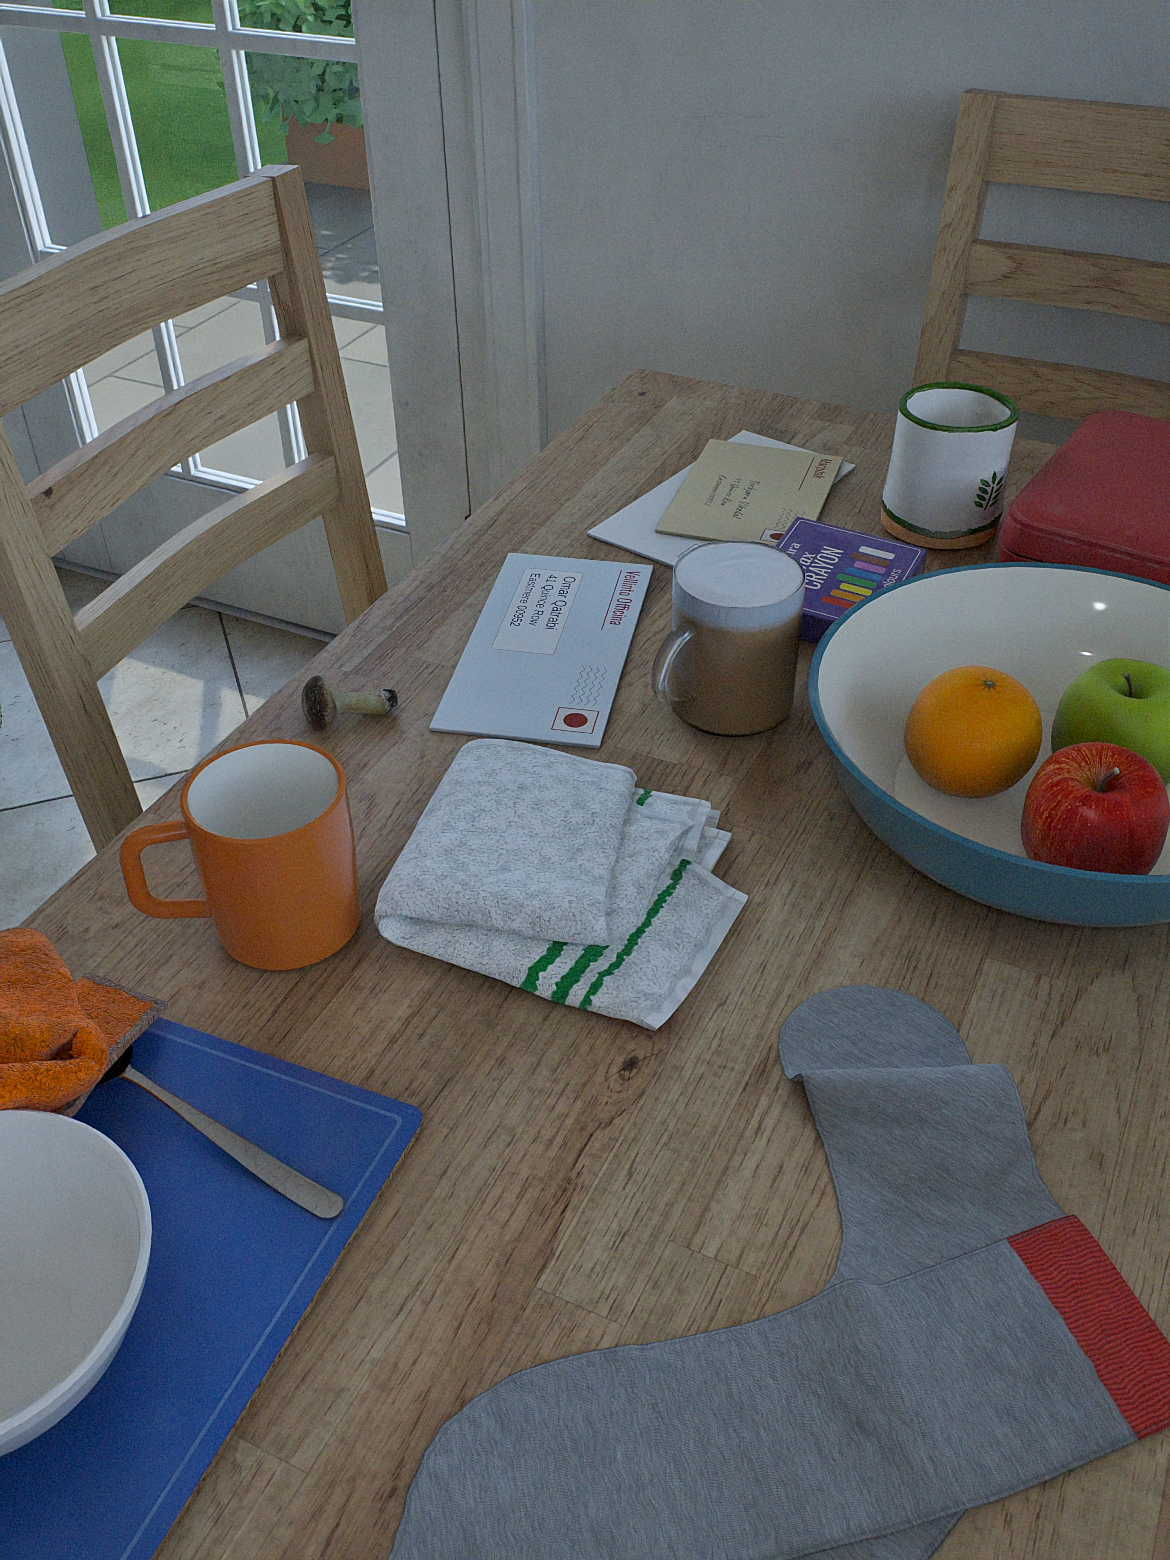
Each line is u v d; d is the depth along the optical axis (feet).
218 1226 2.011
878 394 5.452
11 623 3.463
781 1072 2.236
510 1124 2.166
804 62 4.864
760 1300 1.934
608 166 5.396
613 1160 2.113
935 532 3.436
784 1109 2.181
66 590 8.129
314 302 4.060
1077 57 4.492
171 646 7.667
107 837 3.840
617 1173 2.095
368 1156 2.100
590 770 2.724
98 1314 1.845
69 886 2.588
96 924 2.511
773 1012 2.332
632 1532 1.685
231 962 2.436
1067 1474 1.746
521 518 3.624
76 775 3.730
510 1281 1.961
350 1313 1.927
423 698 3.025
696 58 5.016
